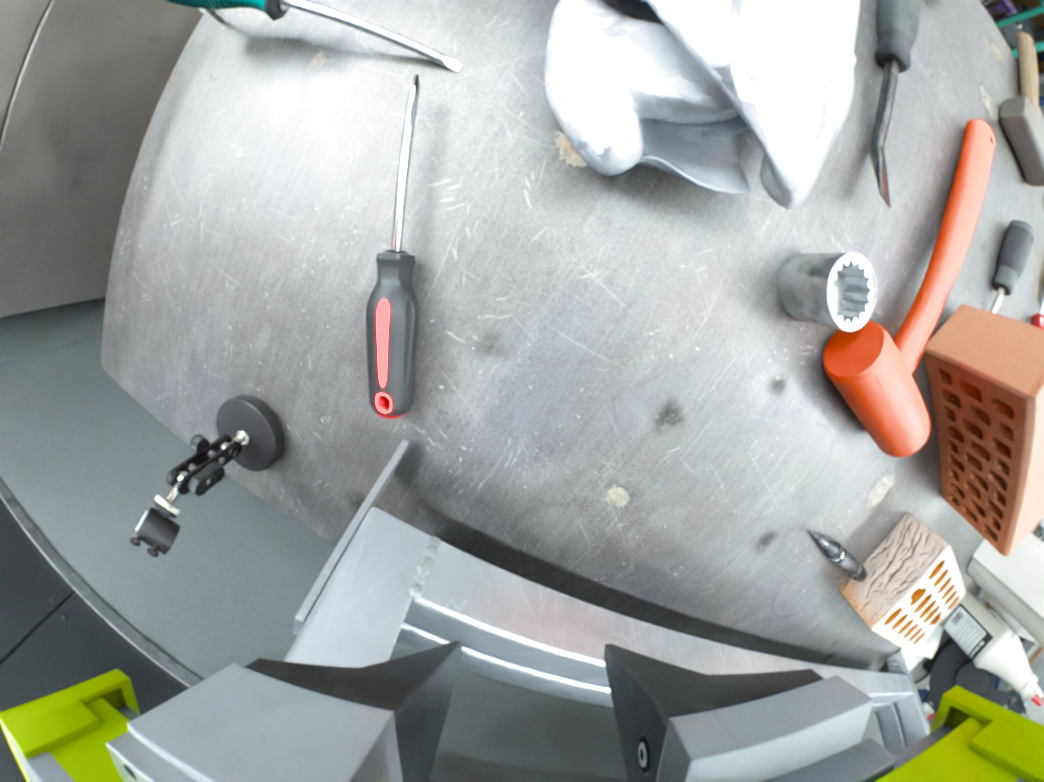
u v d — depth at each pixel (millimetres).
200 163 173
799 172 112
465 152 174
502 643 157
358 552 149
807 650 311
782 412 212
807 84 81
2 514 146
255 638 278
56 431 262
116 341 218
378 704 51
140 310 208
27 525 166
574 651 159
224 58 147
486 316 203
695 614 277
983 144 100
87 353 382
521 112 165
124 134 299
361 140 172
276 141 171
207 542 330
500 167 176
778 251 179
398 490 243
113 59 198
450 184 180
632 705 62
